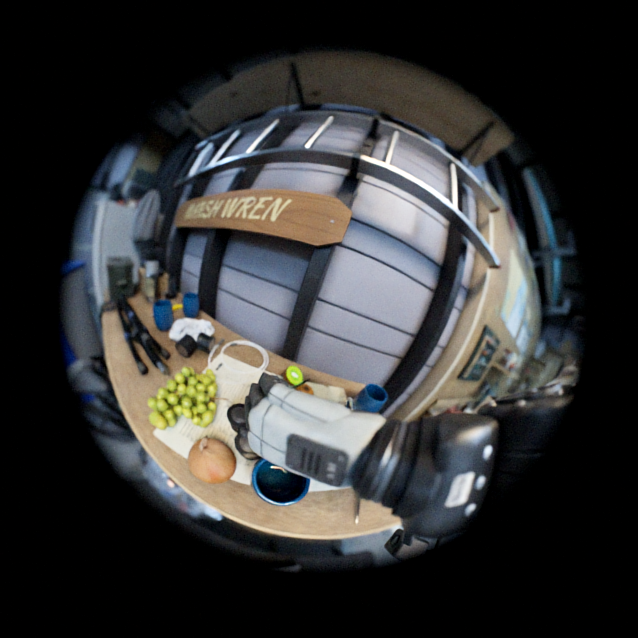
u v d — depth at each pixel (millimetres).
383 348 487
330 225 304
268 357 390
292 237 320
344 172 343
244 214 311
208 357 257
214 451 57
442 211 220
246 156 196
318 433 52
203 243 463
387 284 433
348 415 62
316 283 360
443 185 273
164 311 196
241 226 322
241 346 376
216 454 55
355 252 422
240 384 243
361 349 496
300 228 312
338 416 61
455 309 413
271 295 485
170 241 472
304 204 294
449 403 404
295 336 401
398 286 430
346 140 278
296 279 462
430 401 426
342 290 455
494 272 247
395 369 504
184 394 101
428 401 427
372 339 483
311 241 318
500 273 235
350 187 283
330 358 518
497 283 253
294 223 310
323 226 306
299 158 227
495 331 300
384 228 389
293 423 59
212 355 273
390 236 405
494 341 297
